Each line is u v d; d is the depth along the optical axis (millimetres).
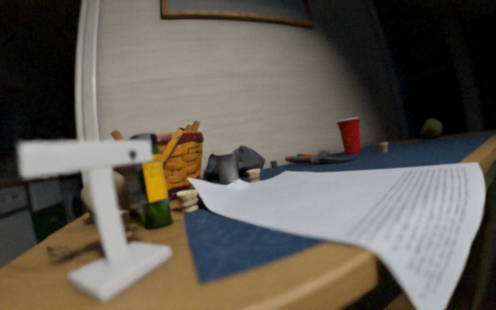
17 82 1766
